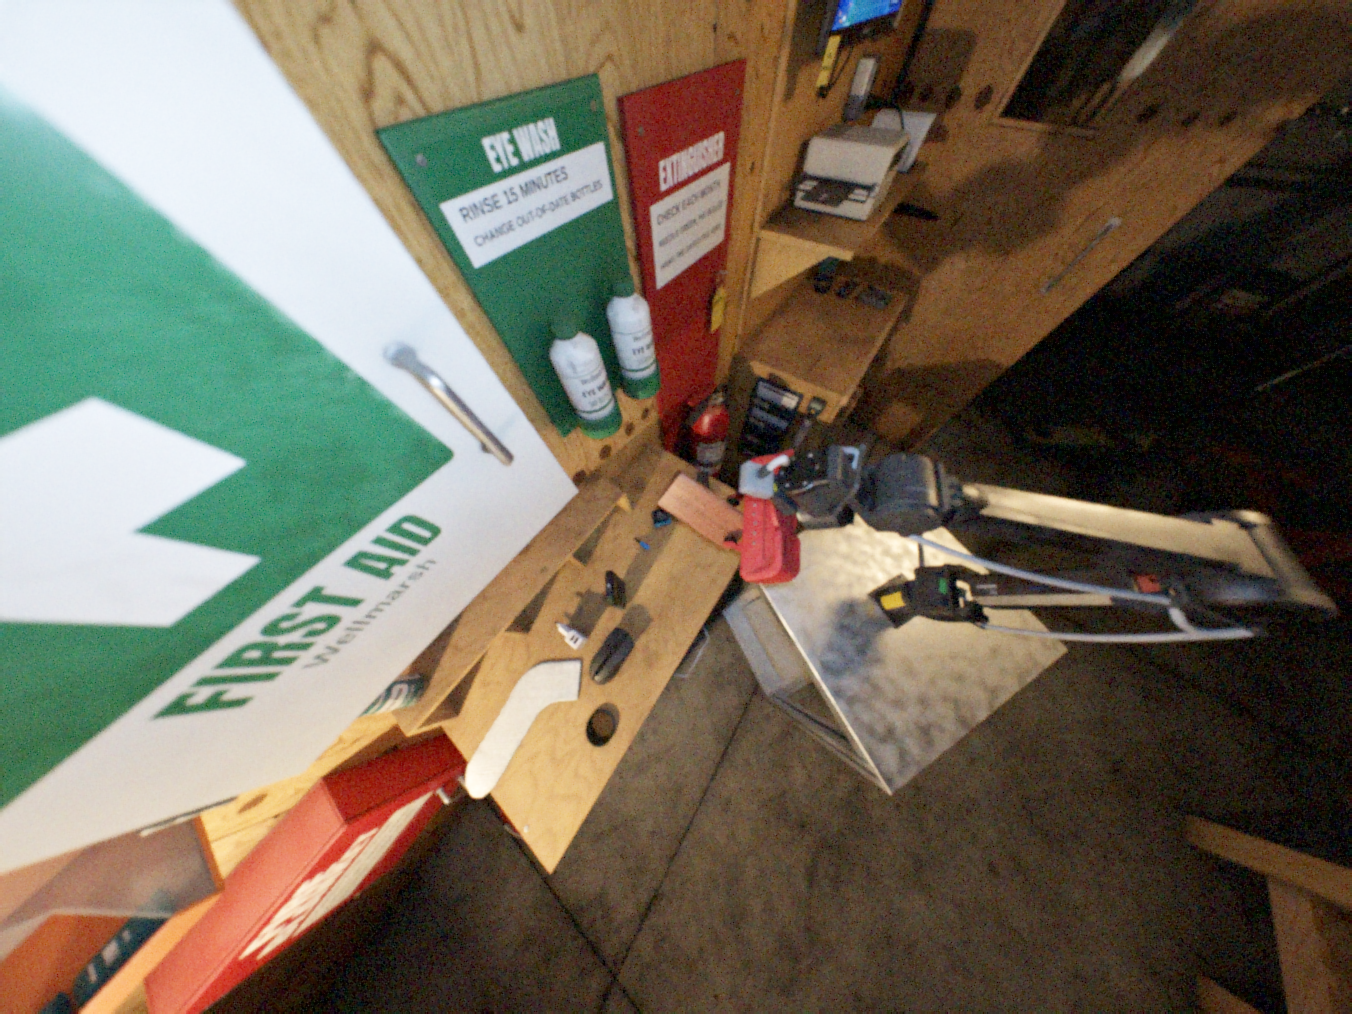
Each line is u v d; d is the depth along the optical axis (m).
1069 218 0.972
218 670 0.201
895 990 0.918
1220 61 0.703
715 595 0.649
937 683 0.556
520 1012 0.921
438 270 0.295
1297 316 2.038
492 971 0.961
